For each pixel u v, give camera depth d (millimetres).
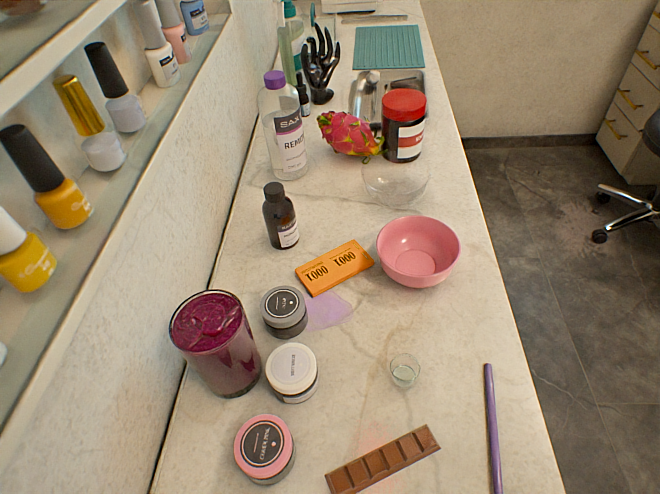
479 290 578
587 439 1244
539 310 1551
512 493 413
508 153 2199
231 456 453
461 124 2146
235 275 624
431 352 520
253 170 796
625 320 1500
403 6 1325
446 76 1962
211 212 657
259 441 421
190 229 576
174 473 445
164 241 500
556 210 1894
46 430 309
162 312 491
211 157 661
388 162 785
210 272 648
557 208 1902
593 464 1198
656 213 1687
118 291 404
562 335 1477
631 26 1772
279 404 488
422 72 972
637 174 1928
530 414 462
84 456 351
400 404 479
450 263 587
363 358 521
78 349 346
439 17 1774
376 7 1282
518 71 1932
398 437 455
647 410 1288
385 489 422
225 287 610
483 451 440
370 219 686
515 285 1633
